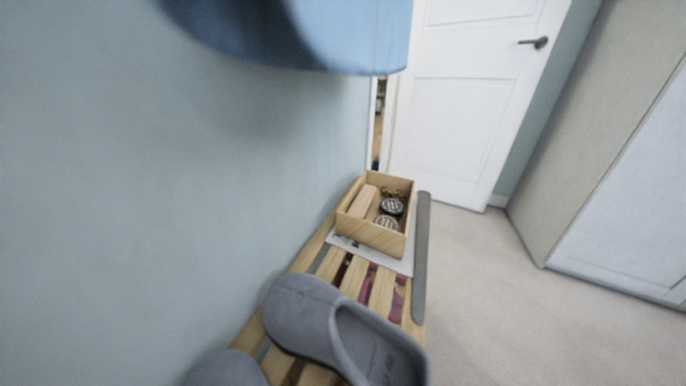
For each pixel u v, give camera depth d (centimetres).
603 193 73.1
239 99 21.0
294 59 18.5
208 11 12.5
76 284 12.2
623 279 79.9
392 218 42.2
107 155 12.6
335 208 51.4
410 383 20.7
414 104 135.6
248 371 19.1
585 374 61.3
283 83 27.0
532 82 99.4
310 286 26.0
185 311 19.6
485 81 110.0
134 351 16.0
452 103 122.7
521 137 122.8
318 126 38.5
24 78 9.3
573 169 87.4
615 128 71.0
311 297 24.2
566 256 87.7
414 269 34.2
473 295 85.9
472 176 132.7
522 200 123.1
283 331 22.9
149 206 15.2
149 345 17.0
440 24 111.0
